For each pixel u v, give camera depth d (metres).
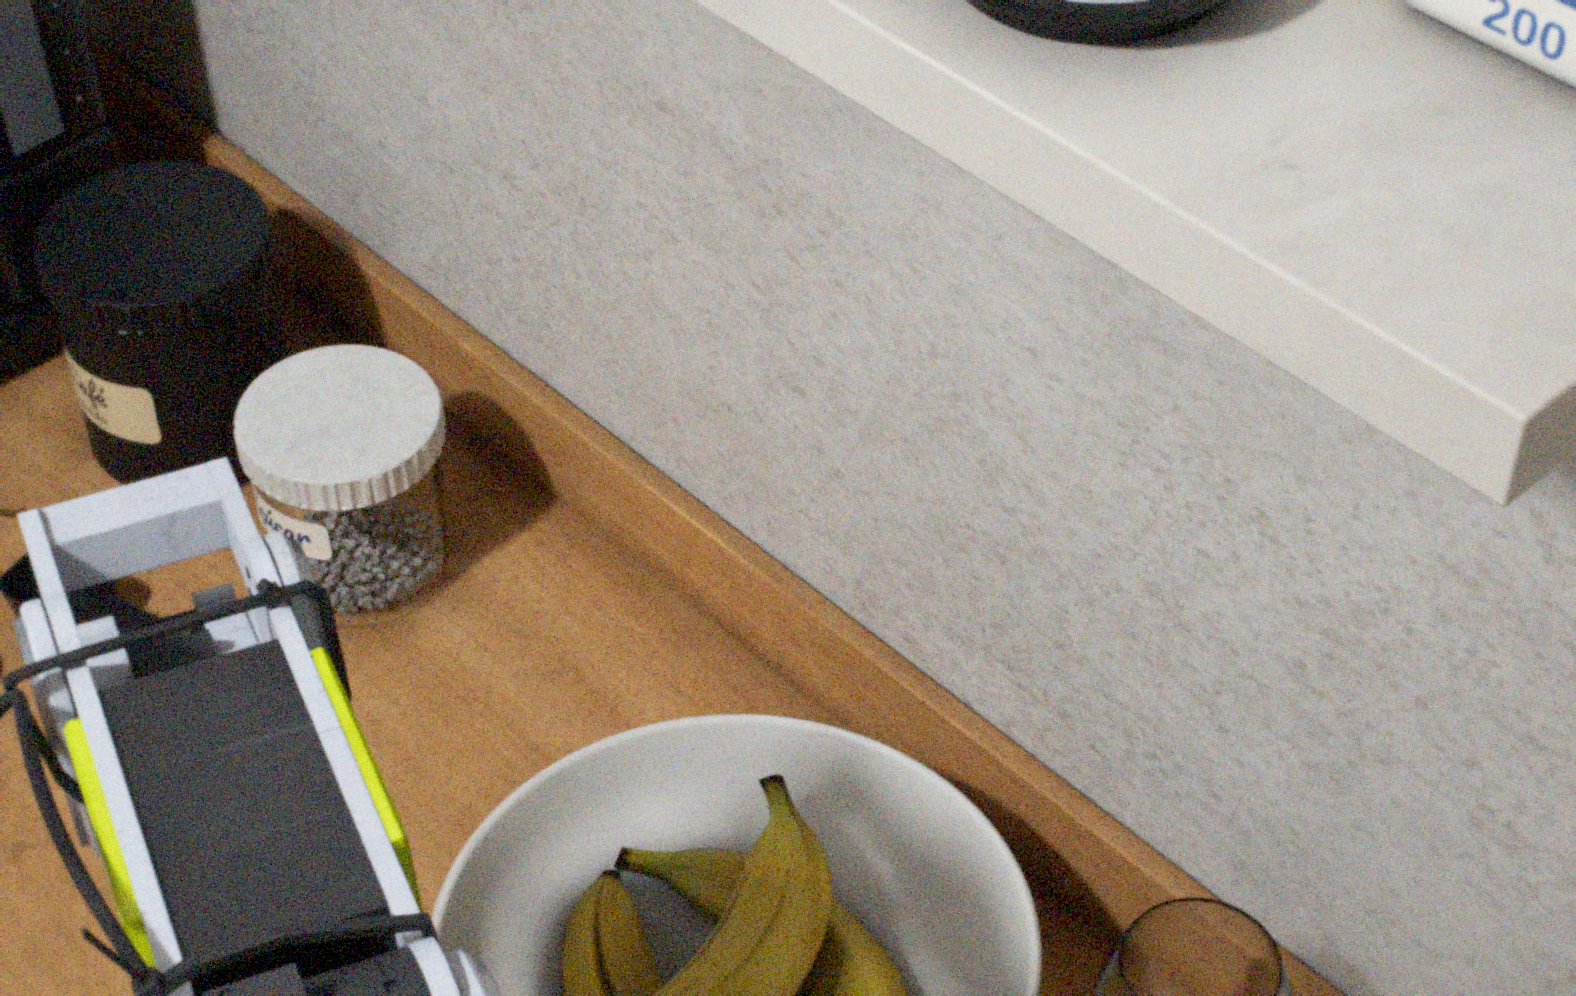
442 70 1.272
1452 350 0.553
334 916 0.684
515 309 1.338
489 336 1.375
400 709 1.281
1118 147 0.600
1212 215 0.583
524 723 1.274
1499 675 0.929
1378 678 0.979
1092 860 1.163
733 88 1.098
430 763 1.258
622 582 1.336
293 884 0.694
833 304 1.123
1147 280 0.604
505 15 1.204
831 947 1.115
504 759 1.259
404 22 1.276
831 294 1.120
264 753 0.734
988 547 1.128
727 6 0.672
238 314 1.320
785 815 1.131
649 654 1.303
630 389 1.291
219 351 1.323
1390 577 0.946
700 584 1.307
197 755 0.735
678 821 1.179
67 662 0.761
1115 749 1.133
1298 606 0.993
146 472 1.368
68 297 1.293
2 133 1.348
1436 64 0.620
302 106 1.402
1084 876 1.175
